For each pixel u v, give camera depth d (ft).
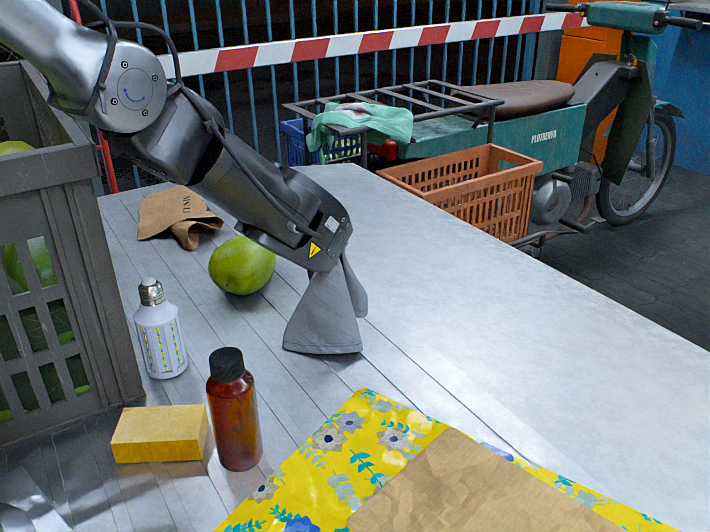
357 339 2.327
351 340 2.308
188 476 1.825
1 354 1.762
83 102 1.342
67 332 1.906
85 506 1.726
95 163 1.649
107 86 1.336
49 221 1.664
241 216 1.840
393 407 2.073
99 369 1.965
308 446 1.918
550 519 1.654
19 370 1.813
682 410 2.169
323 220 2.024
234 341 2.440
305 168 4.542
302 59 7.136
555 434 1.967
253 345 2.415
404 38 7.799
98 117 1.360
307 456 1.881
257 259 2.652
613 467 1.846
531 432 1.967
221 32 8.475
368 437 1.951
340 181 4.333
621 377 2.333
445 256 3.264
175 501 1.738
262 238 1.920
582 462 1.853
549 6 7.916
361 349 2.335
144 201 3.652
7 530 1.517
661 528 1.623
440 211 3.963
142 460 1.864
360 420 2.020
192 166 1.624
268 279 2.746
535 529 1.628
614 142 7.826
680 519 1.669
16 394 1.839
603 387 2.255
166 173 1.581
